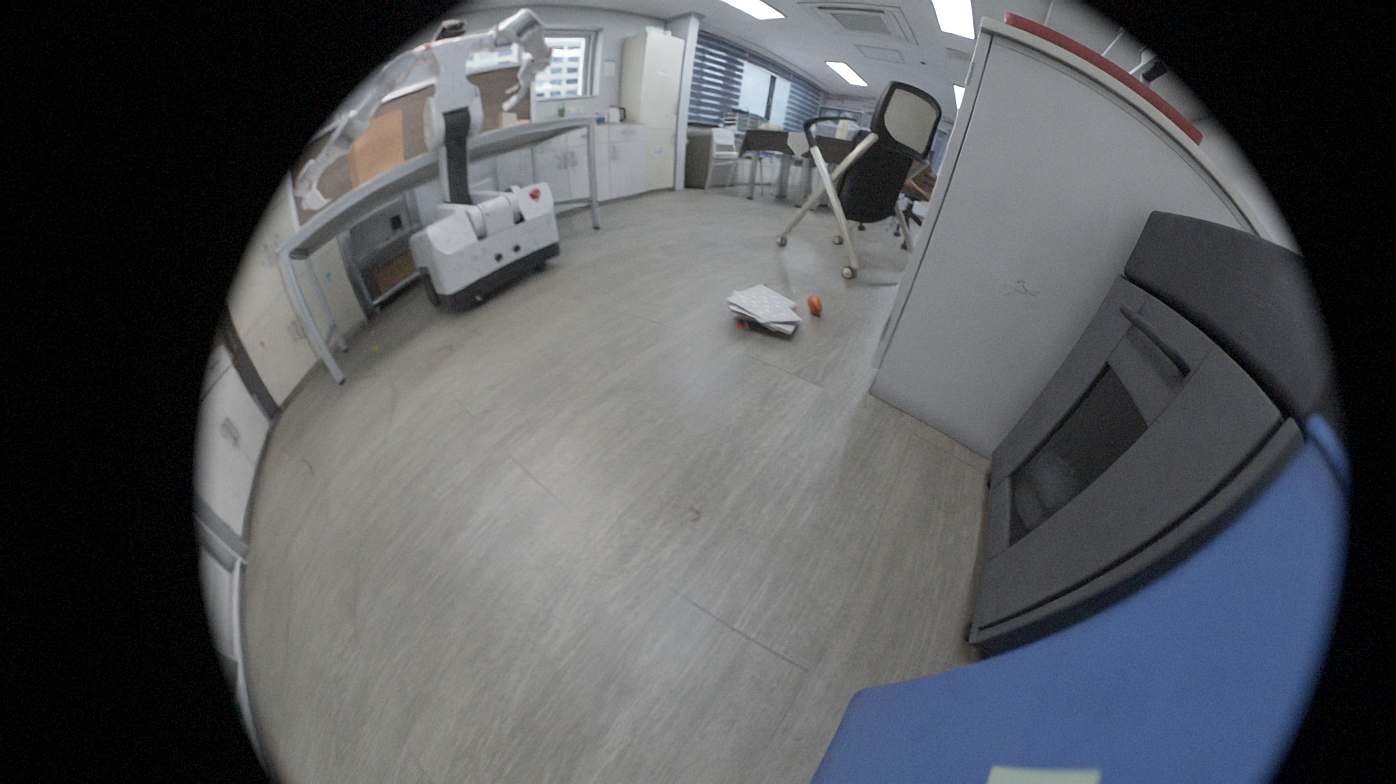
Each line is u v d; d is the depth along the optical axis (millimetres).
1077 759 52
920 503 489
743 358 641
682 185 2625
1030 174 203
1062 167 165
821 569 408
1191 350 94
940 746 132
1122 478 175
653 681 304
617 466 454
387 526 312
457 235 506
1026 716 90
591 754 243
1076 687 73
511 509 386
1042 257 282
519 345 614
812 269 1058
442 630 266
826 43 1275
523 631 301
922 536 455
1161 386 135
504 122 458
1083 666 76
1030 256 292
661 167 2235
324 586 195
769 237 1313
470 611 294
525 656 286
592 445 469
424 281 670
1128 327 185
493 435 454
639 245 1106
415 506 348
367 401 456
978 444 567
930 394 556
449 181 435
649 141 1870
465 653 262
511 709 245
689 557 393
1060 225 231
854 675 335
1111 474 191
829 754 268
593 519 401
